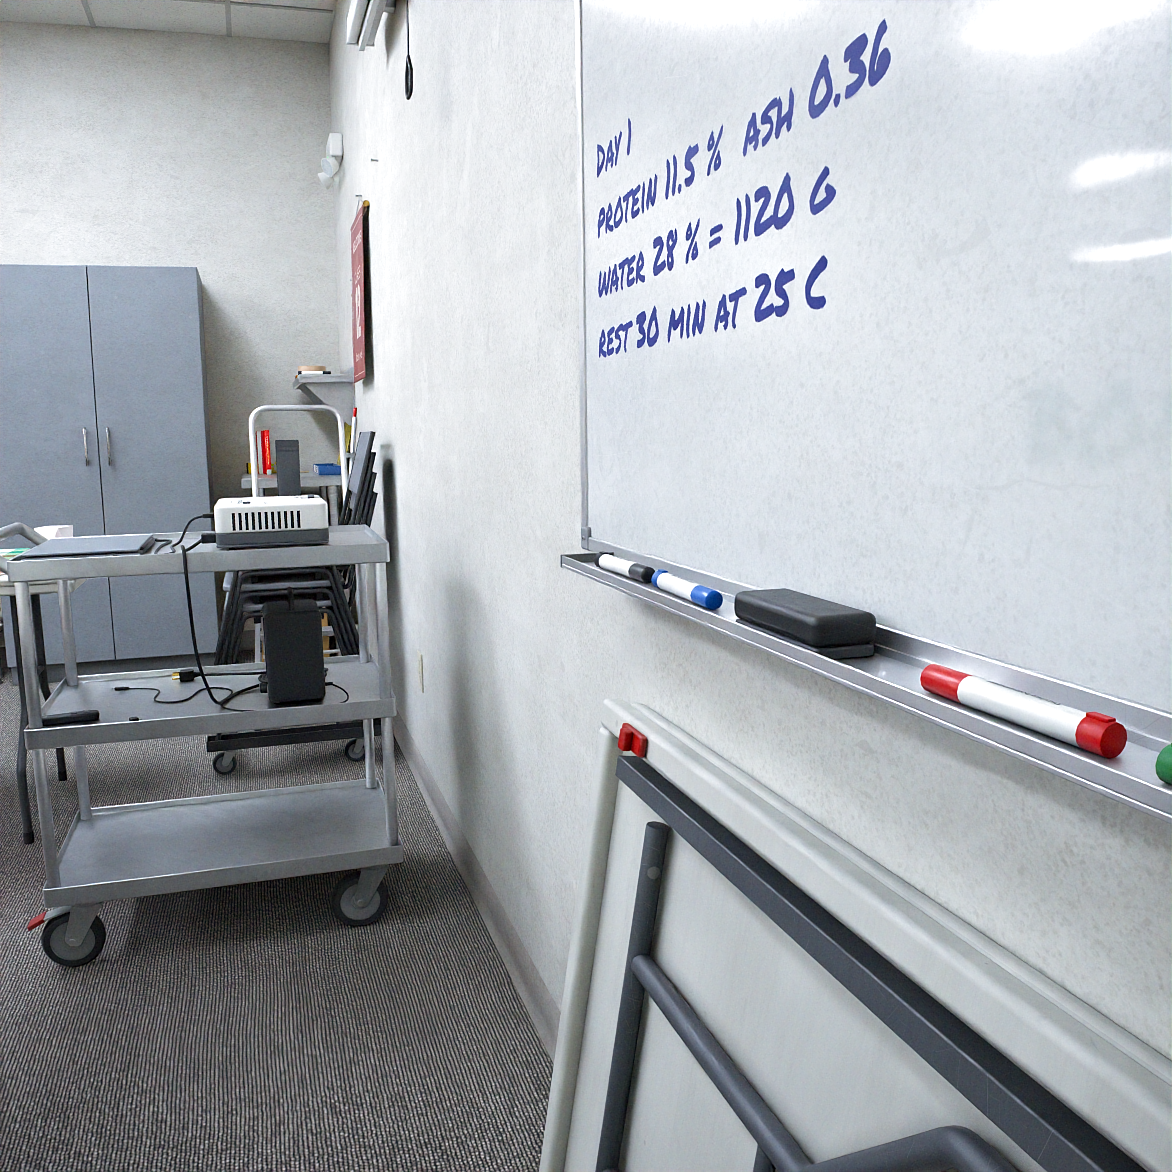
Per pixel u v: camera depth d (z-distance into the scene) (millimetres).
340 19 4222
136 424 4349
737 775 952
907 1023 640
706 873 983
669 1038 1025
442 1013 1863
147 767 3276
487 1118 1567
